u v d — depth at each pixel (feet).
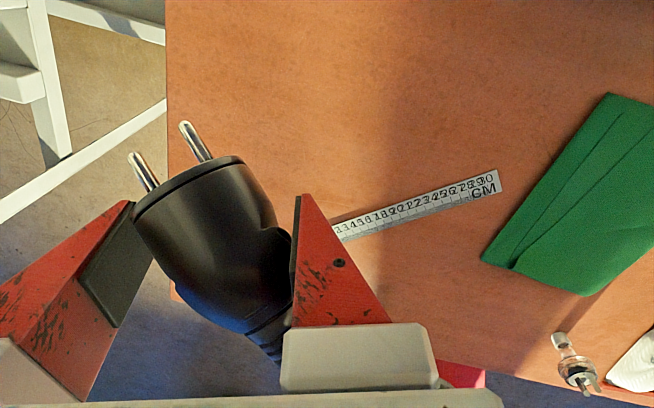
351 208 1.334
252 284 0.317
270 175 1.283
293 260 0.298
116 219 0.343
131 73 3.910
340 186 1.285
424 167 1.218
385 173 1.243
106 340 0.321
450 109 1.103
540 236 1.313
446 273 1.475
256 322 0.333
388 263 1.470
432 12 0.964
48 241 5.424
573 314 1.548
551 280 1.381
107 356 7.042
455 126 1.132
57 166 1.904
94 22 2.847
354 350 0.208
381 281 1.529
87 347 0.296
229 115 1.170
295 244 0.312
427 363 0.201
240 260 0.312
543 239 1.315
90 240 0.315
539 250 1.345
